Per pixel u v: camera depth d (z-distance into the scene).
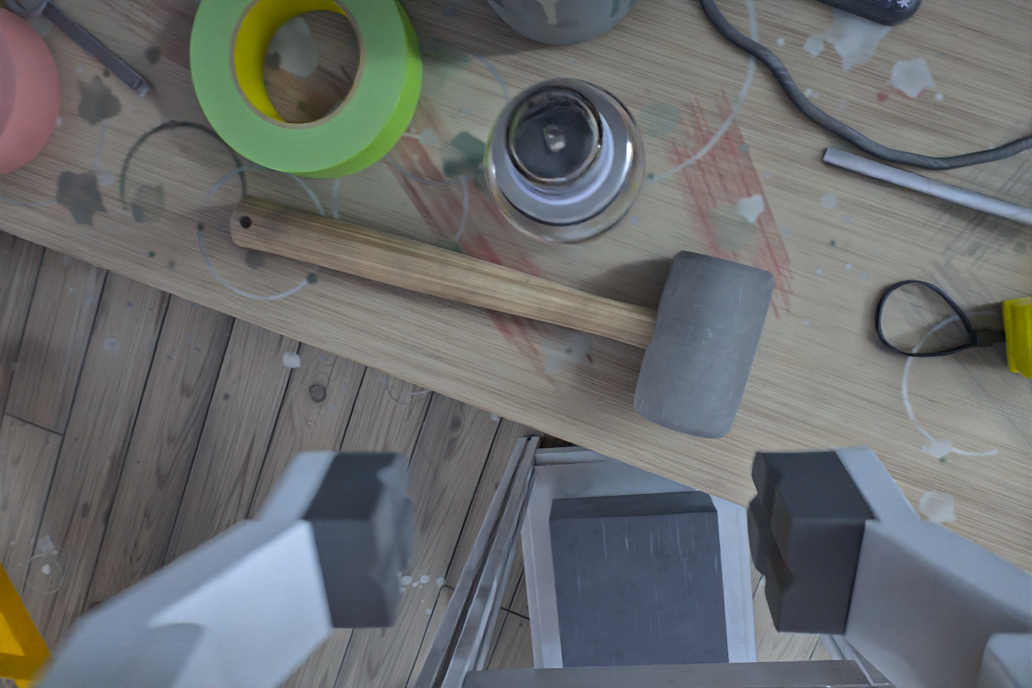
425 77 0.446
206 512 1.483
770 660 1.382
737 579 1.220
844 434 0.441
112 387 1.476
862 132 0.421
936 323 0.428
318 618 0.091
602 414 0.456
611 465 1.223
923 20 0.411
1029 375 0.391
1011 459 0.431
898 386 0.434
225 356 1.441
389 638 1.467
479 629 0.669
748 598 1.232
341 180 0.459
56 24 0.465
